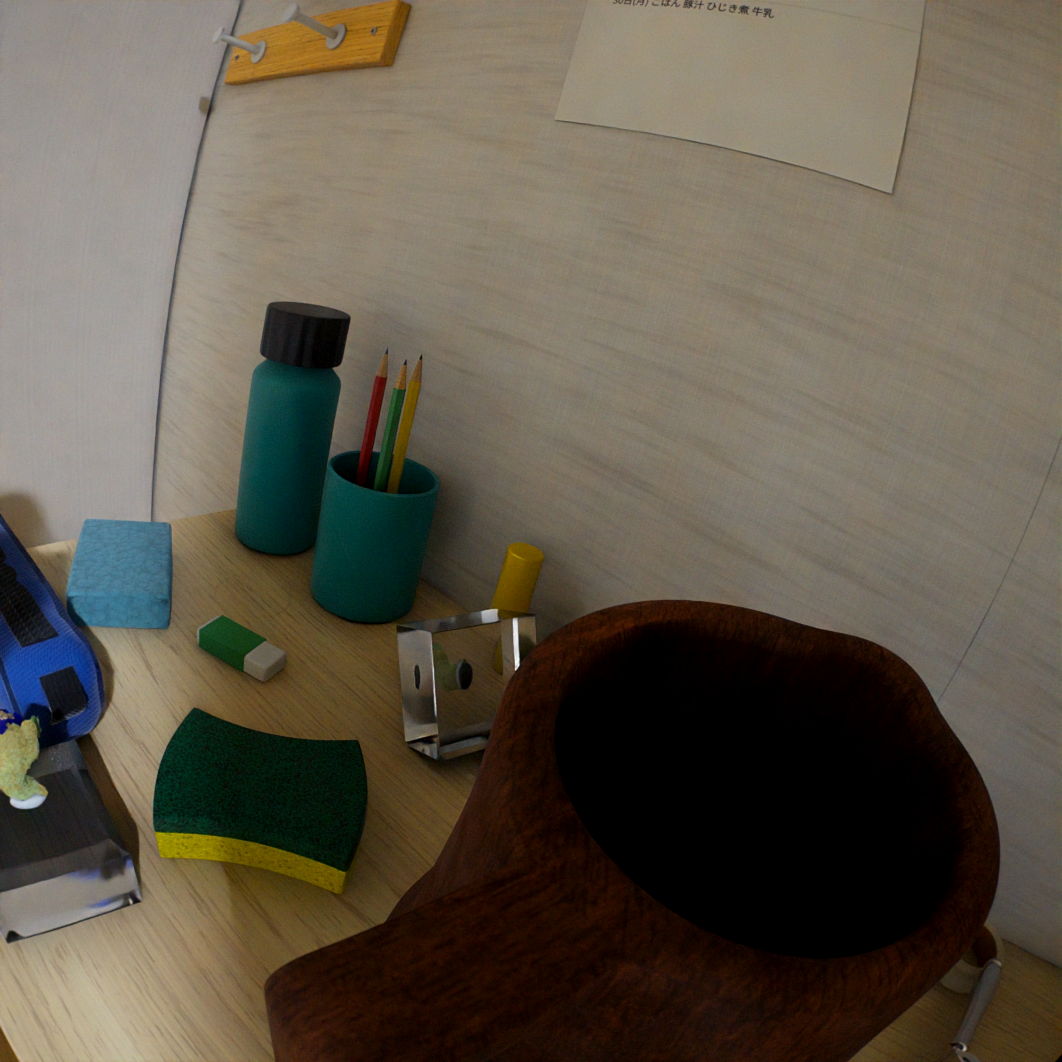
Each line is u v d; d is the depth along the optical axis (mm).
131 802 246
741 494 343
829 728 155
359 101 471
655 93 323
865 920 121
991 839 92
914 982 67
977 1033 195
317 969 63
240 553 462
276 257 565
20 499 648
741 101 294
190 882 222
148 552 385
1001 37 194
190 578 416
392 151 457
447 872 119
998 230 230
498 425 437
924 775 120
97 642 330
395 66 442
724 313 331
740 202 312
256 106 564
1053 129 194
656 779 175
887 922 110
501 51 382
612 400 383
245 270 601
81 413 675
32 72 431
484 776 109
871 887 125
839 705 153
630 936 74
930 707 130
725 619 153
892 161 254
